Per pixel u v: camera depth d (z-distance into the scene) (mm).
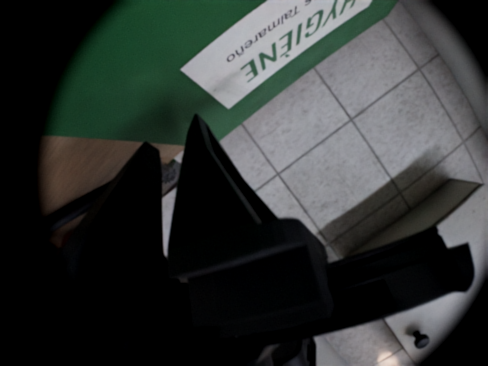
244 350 53
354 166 345
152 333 51
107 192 81
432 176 338
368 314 51
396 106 331
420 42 316
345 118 338
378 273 50
